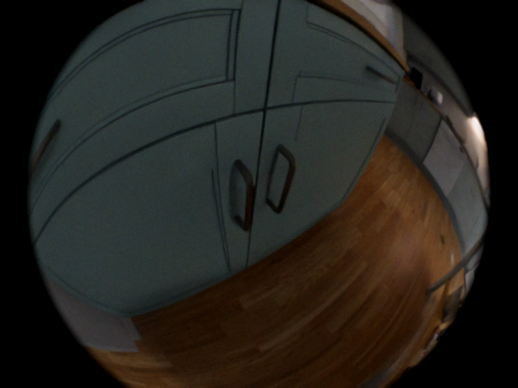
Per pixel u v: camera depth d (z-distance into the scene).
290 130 0.257
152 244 0.260
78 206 0.117
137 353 0.357
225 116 0.181
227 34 0.113
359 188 1.131
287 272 0.766
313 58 0.181
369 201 1.068
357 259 0.813
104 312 0.309
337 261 0.806
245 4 0.084
